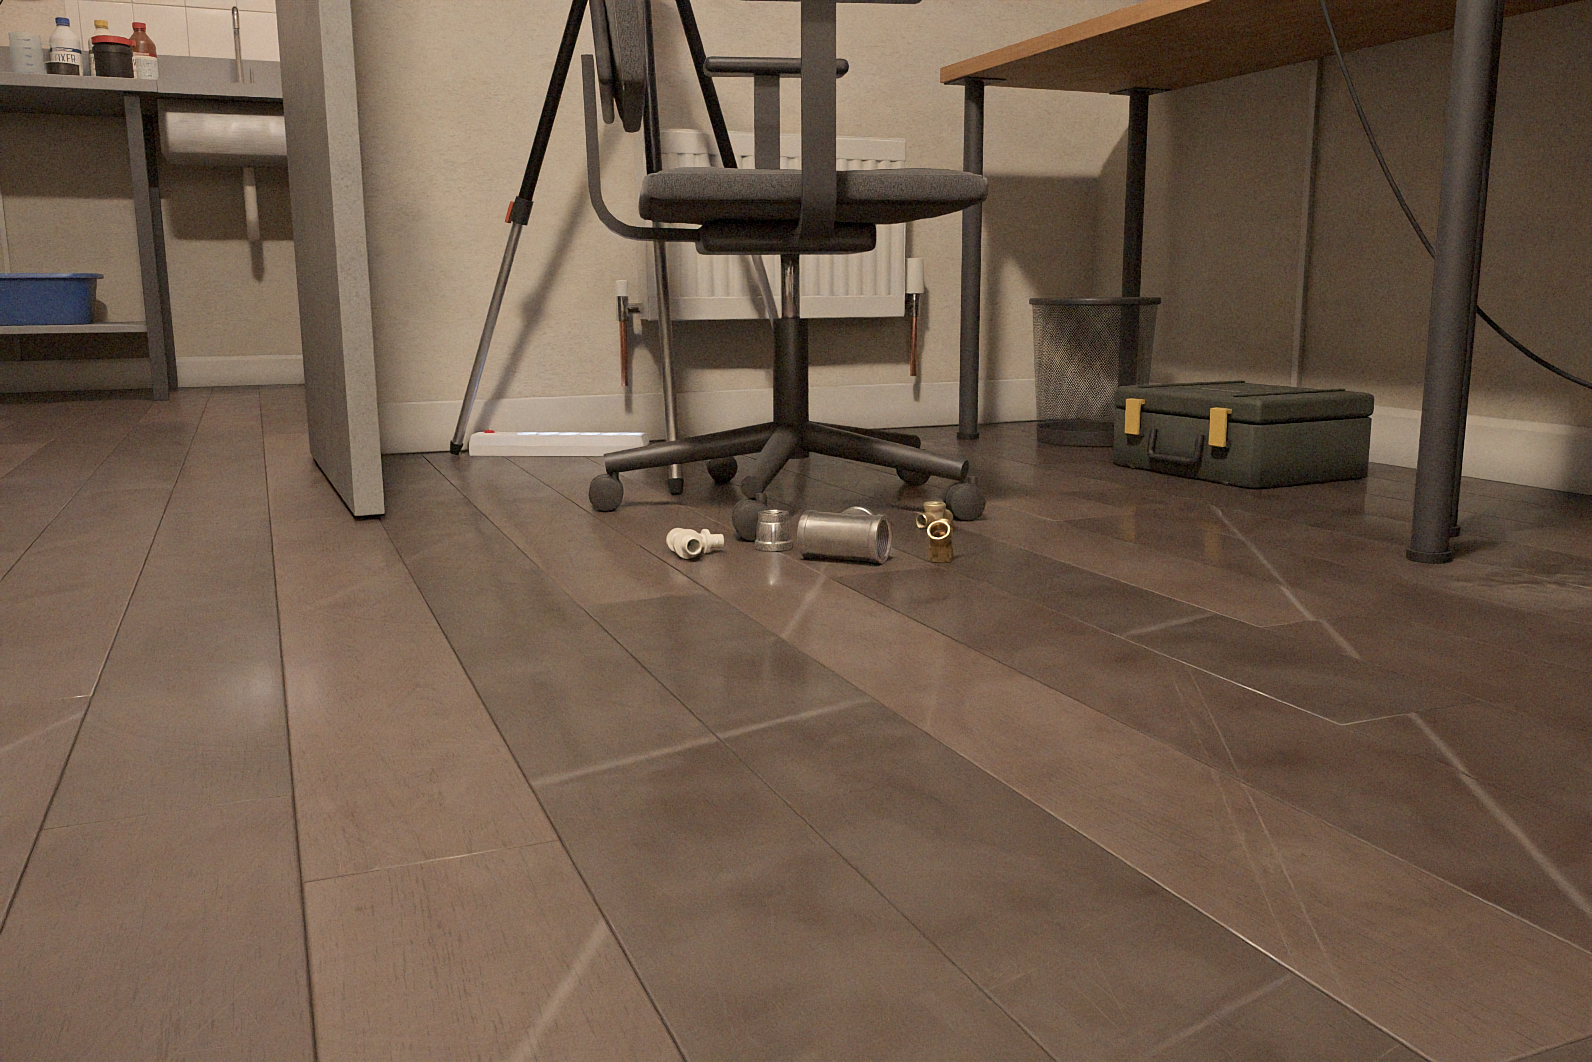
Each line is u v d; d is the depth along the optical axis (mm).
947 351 2956
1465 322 1427
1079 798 805
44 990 590
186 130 3768
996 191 2933
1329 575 1417
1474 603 1289
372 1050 542
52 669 1095
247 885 693
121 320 4248
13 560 1541
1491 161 2069
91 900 677
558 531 1706
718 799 807
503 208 2528
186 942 633
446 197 2485
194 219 4278
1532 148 2002
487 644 1162
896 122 2812
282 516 1832
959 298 2944
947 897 676
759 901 672
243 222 4336
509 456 2476
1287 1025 557
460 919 654
